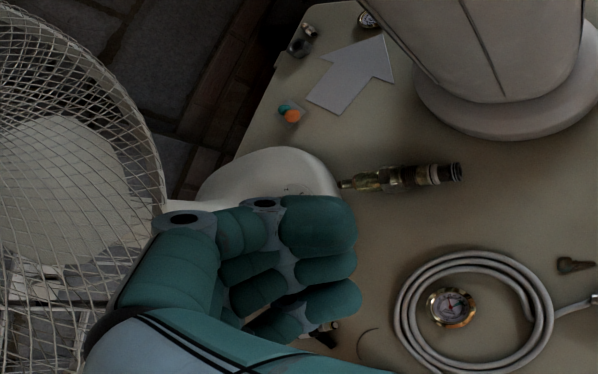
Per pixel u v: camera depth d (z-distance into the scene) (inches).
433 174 12.48
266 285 5.08
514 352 10.22
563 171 10.79
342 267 5.29
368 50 16.73
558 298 9.94
